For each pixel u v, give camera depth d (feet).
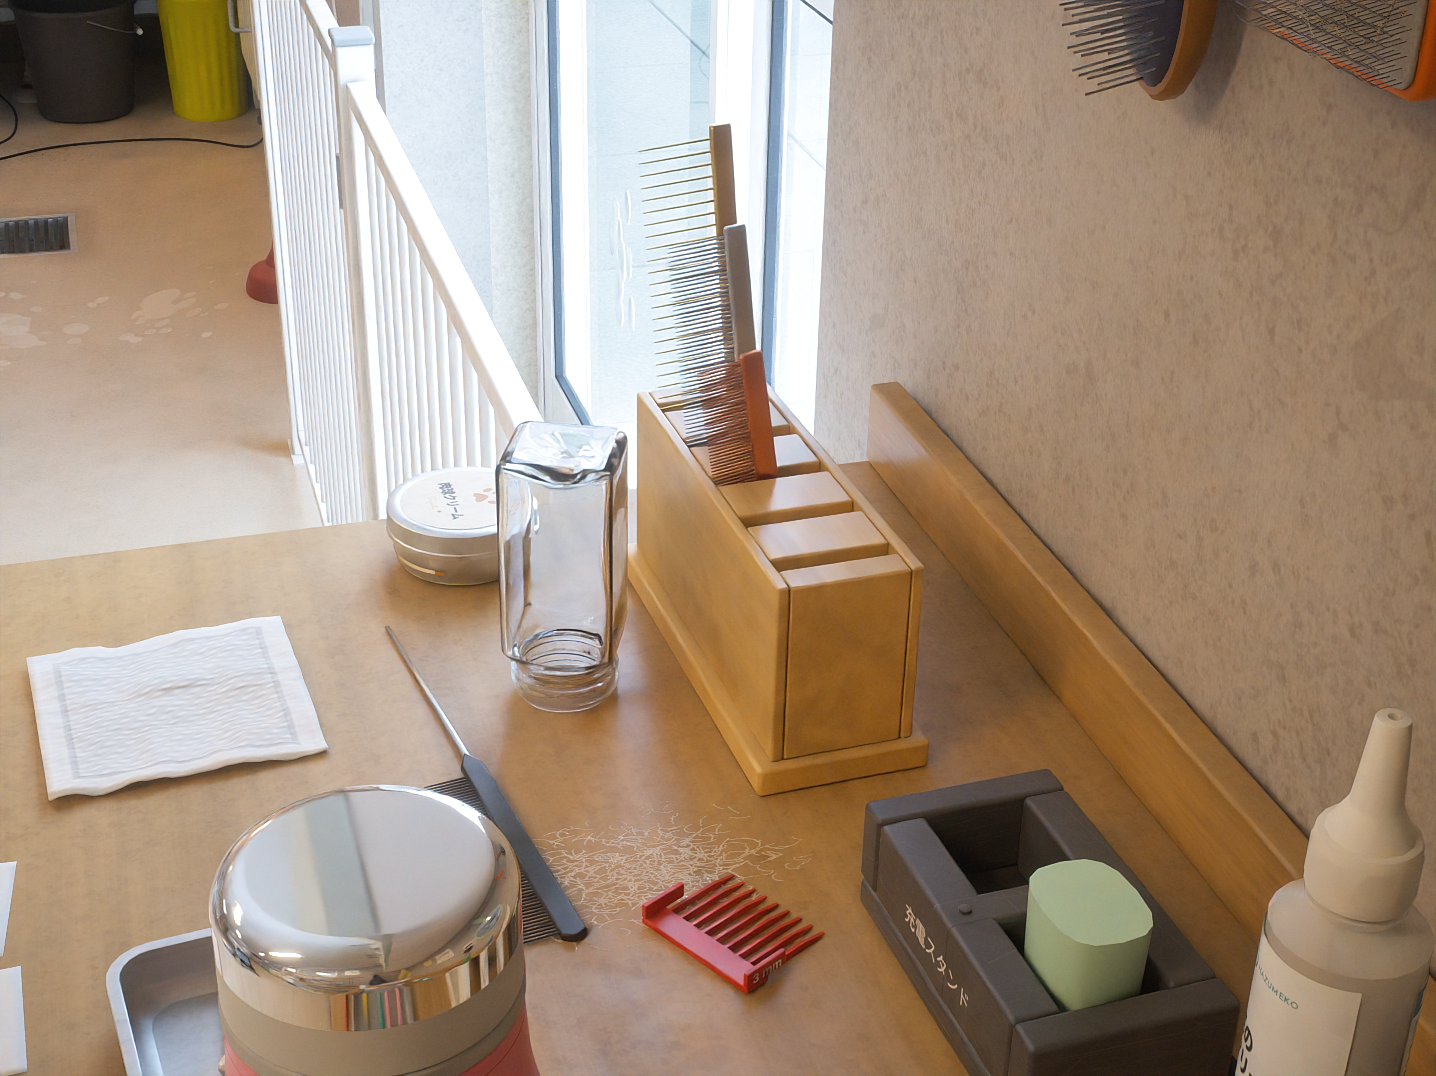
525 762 2.512
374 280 5.840
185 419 9.714
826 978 2.178
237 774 2.479
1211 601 2.375
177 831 2.379
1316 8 1.825
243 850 1.163
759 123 6.259
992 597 2.822
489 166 8.977
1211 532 2.355
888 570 2.382
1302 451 2.149
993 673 2.709
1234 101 2.193
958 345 3.006
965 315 2.967
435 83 8.735
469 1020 1.134
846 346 3.478
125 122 13.622
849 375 3.482
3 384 10.016
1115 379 2.538
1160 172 2.366
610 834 2.386
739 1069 2.057
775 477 2.591
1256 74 2.145
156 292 11.085
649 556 2.849
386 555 2.954
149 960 2.113
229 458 9.368
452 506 2.894
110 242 11.744
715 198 2.633
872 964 2.199
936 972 2.090
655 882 2.313
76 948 2.198
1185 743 2.344
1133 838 2.402
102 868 2.317
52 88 13.433
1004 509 2.832
